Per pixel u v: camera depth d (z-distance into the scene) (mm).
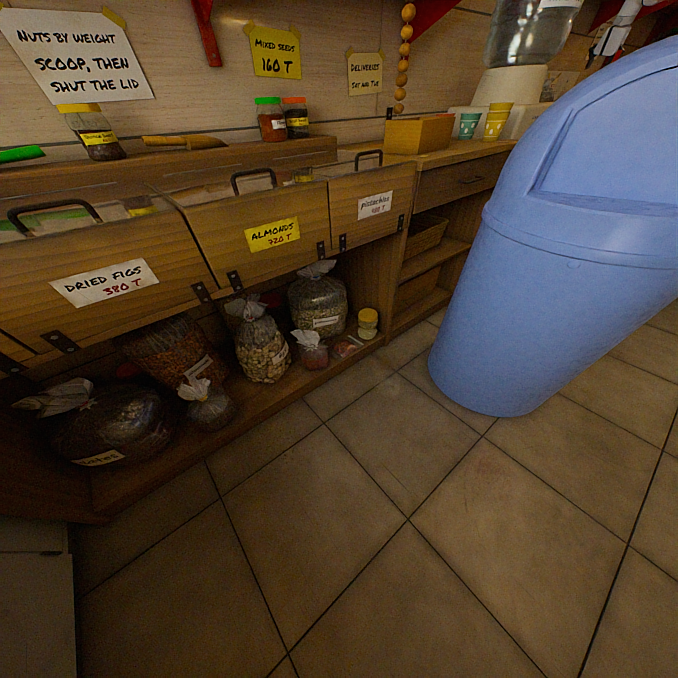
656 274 466
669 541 679
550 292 559
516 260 578
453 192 838
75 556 696
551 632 572
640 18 1792
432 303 1372
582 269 501
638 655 544
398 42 894
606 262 469
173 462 799
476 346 788
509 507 748
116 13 524
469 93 1230
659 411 954
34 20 475
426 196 765
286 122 780
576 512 733
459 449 877
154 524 748
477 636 571
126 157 606
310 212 558
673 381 1049
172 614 613
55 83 526
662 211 427
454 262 1332
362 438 918
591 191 503
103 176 557
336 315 1081
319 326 1095
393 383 1092
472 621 588
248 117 758
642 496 757
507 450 869
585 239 470
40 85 517
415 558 672
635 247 443
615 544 679
